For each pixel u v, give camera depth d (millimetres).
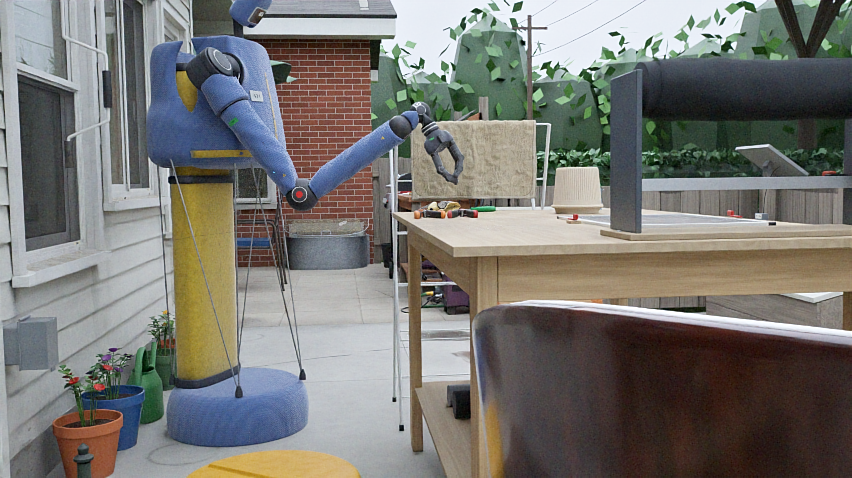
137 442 3065
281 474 1578
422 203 6281
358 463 2803
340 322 5623
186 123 3006
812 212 5146
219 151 2982
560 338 486
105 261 3502
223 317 3272
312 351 4671
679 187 1588
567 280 1477
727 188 1598
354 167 2878
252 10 3067
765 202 5529
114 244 3630
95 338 3316
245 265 9407
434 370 4161
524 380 532
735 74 1487
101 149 3487
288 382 3218
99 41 3423
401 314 5924
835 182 1621
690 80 1475
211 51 2877
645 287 1493
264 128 2898
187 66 2891
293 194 2868
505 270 1463
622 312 448
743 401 400
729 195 5788
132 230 3966
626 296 1491
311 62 9327
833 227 1579
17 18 5382
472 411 1540
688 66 1489
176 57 3037
